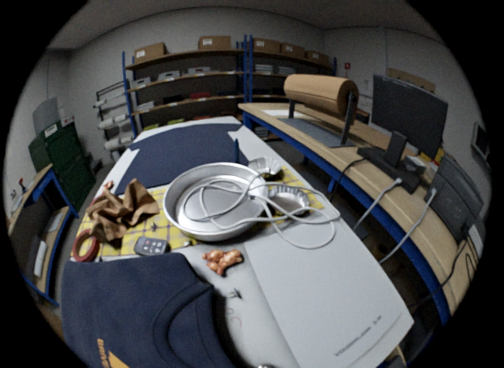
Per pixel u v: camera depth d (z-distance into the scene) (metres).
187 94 2.176
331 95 0.355
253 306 0.184
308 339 0.121
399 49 0.726
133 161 0.555
